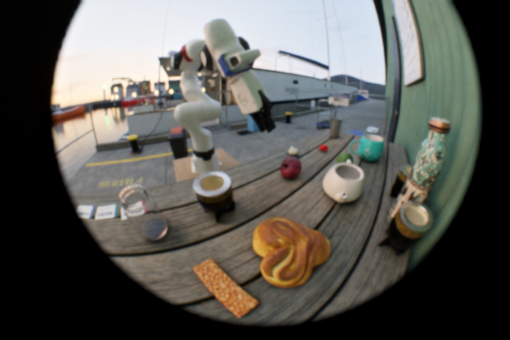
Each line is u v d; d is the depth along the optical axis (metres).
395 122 1.026
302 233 0.167
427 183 0.095
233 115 4.406
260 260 0.137
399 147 0.504
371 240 0.128
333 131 0.754
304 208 0.271
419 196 0.102
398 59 0.911
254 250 0.159
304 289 0.070
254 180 0.404
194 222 0.205
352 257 0.108
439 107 0.170
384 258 0.071
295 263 0.110
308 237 0.155
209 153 0.604
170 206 0.229
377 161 0.430
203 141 0.581
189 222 0.201
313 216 0.241
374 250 0.101
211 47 0.299
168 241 0.131
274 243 0.148
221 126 3.772
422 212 0.076
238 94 0.346
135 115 2.374
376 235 0.134
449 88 0.112
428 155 0.107
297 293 0.064
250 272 0.110
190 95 0.599
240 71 0.321
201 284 0.066
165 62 3.177
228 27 0.293
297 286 0.078
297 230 0.177
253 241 0.171
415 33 0.265
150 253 0.085
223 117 4.175
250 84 0.308
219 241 0.170
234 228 0.219
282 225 0.187
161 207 0.215
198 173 0.590
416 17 0.240
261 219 0.242
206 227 0.199
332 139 0.740
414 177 0.128
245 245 0.170
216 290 0.059
